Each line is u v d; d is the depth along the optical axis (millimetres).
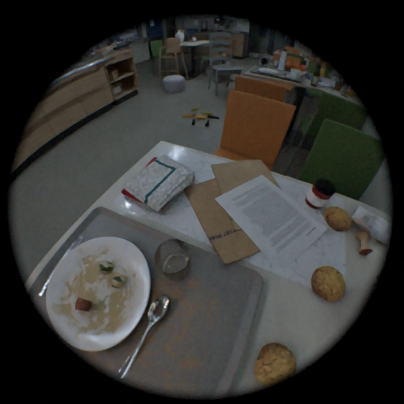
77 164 1867
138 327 331
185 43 3426
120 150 1999
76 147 2097
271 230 467
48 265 399
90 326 321
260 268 412
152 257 427
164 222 497
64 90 1927
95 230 476
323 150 820
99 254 423
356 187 853
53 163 1908
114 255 421
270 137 969
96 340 298
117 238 437
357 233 460
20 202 1530
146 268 390
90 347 285
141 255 409
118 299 358
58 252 423
